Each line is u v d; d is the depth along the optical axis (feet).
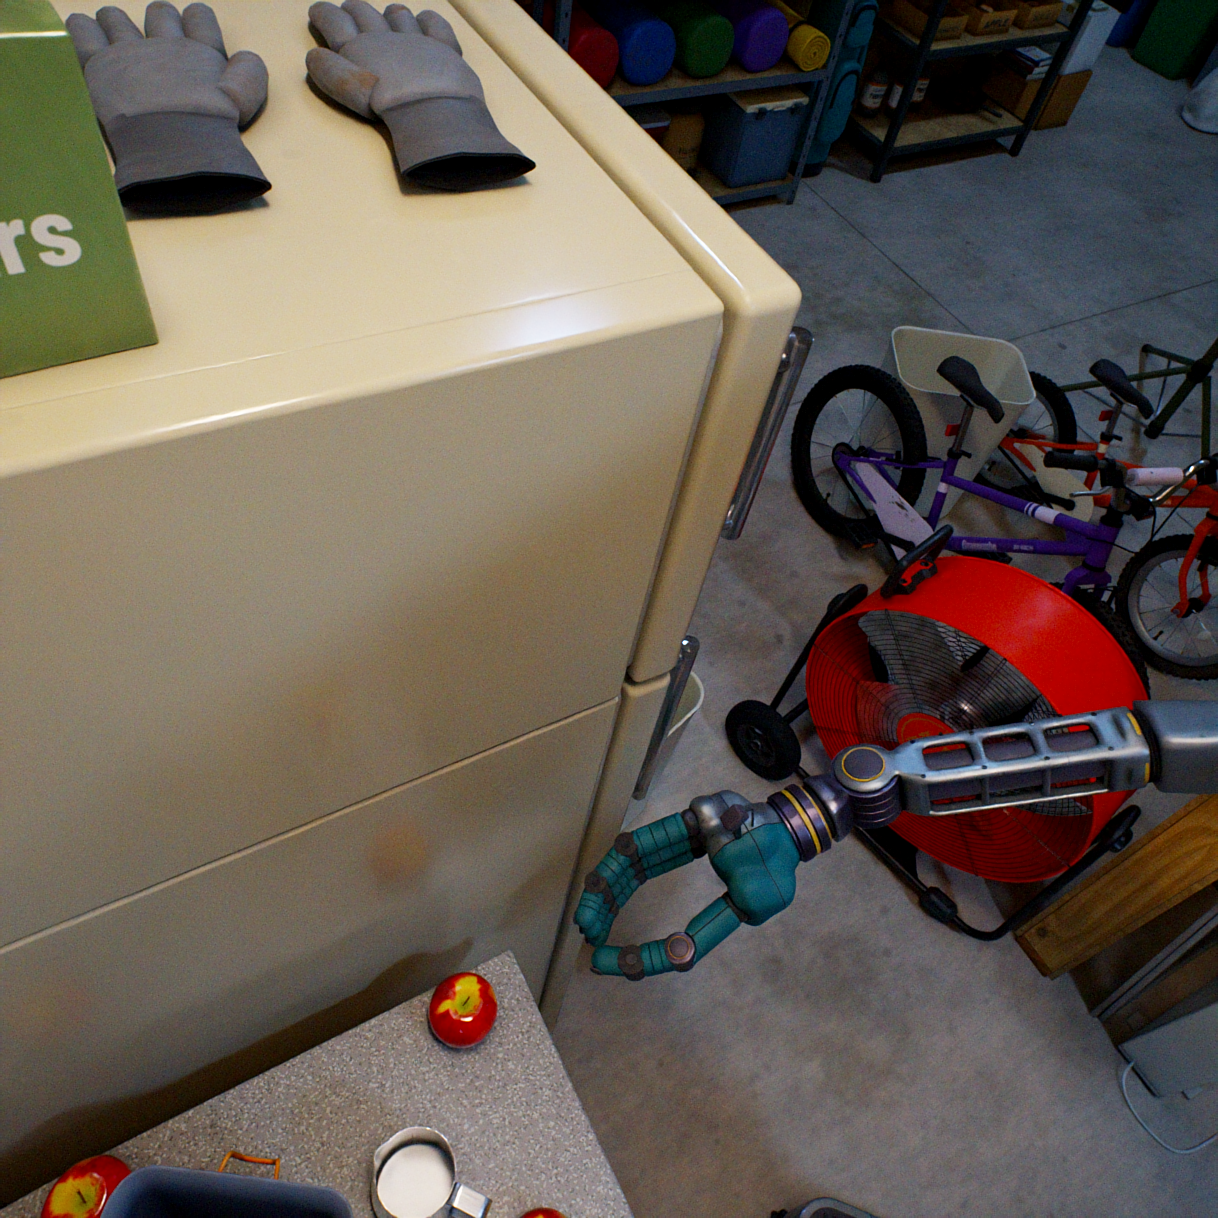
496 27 2.468
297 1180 3.205
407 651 2.170
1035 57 15.115
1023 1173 6.256
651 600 2.623
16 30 1.171
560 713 2.802
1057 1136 6.420
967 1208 6.091
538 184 1.999
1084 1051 6.785
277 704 2.080
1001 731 3.603
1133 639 7.016
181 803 2.186
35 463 1.372
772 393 2.351
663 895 7.073
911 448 8.457
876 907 7.238
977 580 6.150
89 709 1.804
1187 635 9.379
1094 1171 6.325
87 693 1.769
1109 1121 6.524
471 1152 3.317
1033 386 9.522
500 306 1.730
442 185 1.904
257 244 1.745
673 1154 6.058
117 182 1.709
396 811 2.753
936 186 14.379
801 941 7.000
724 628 8.697
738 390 2.044
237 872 2.559
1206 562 8.396
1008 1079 6.600
